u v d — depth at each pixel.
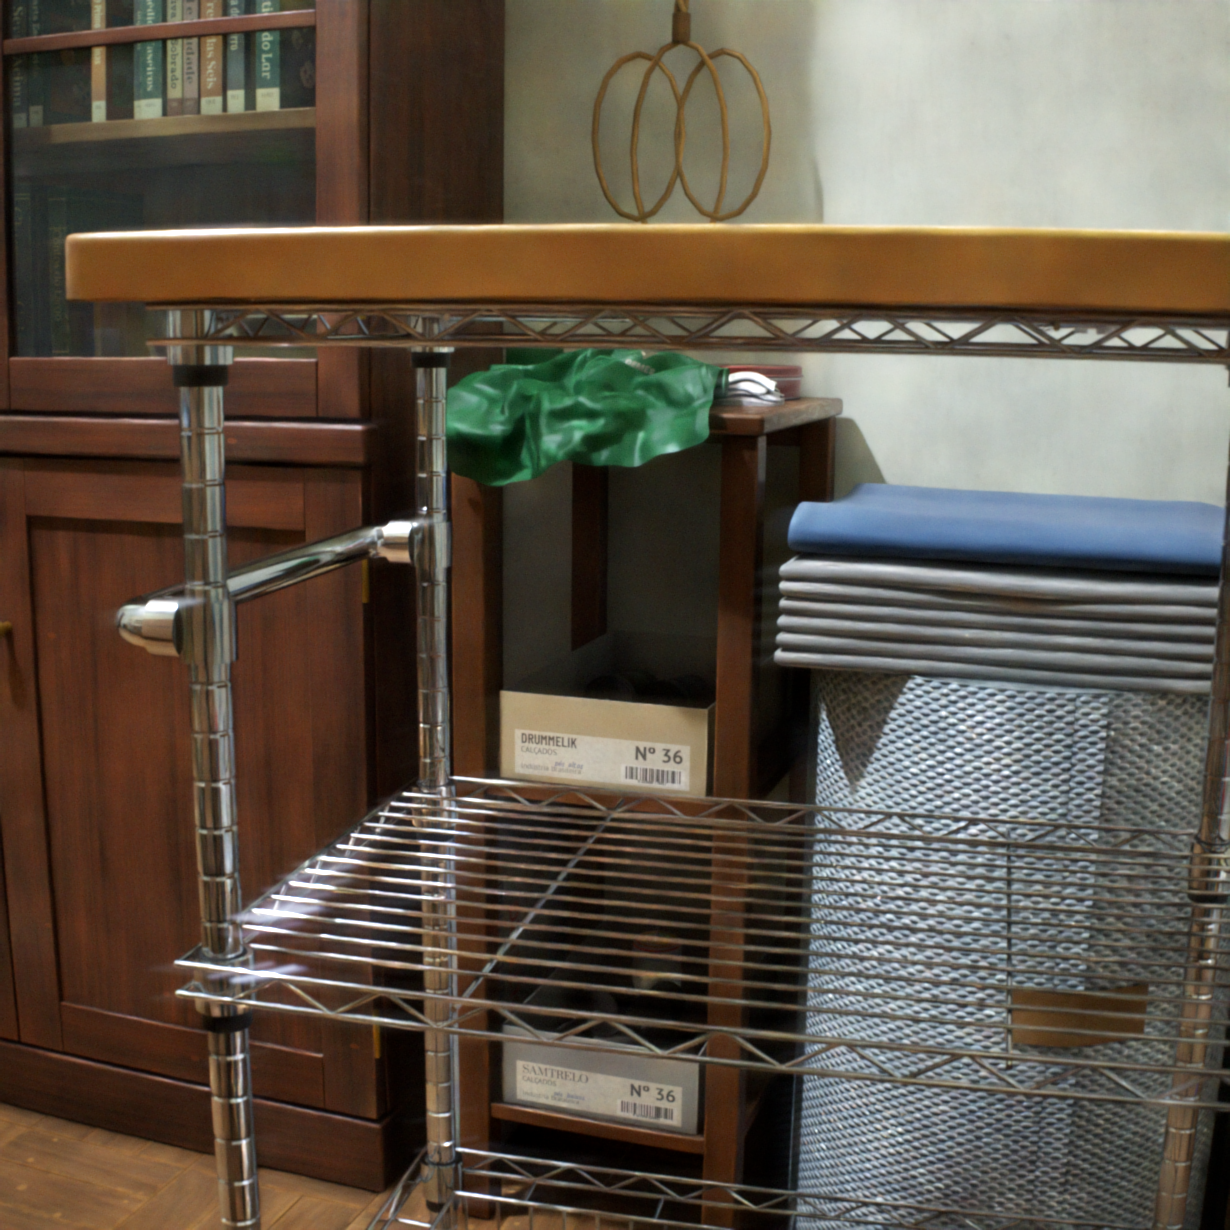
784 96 1.611
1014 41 1.528
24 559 1.589
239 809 1.560
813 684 1.396
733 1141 1.430
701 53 1.582
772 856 1.751
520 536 1.785
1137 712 1.207
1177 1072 0.696
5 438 1.564
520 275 0.673
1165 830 1.041
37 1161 1.607
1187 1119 1.043
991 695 1.220
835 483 1.661
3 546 1.596
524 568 1.790
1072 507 1.443
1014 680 1.234
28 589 1.594
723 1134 1.432
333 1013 0.791
